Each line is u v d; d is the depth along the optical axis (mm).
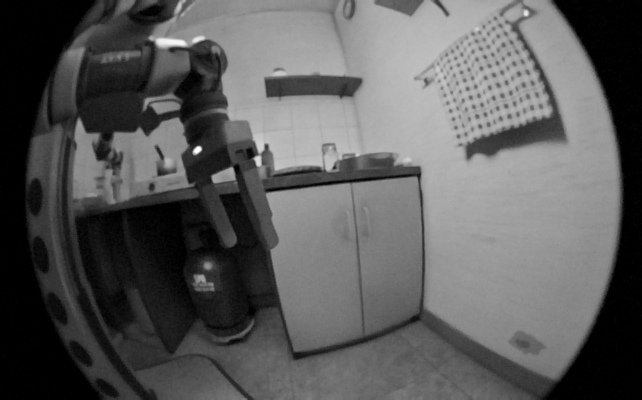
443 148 616
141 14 86
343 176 678
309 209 661
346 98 1334
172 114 151
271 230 216
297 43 1263
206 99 164
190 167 203
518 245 321
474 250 501
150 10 93
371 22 830
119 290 804
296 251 647
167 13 127
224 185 588
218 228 239
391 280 725
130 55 69
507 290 334
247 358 627
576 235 114
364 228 703
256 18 1183
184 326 728
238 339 771
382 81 926
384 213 723
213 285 684
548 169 213
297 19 1268
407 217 747
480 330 401
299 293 643
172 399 140
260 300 1145
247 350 688
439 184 668
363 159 744
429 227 751
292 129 1235
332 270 672
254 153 201
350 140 1321
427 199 752
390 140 979
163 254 763
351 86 1191
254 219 198
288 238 642
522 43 134
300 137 1245
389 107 924
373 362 574
